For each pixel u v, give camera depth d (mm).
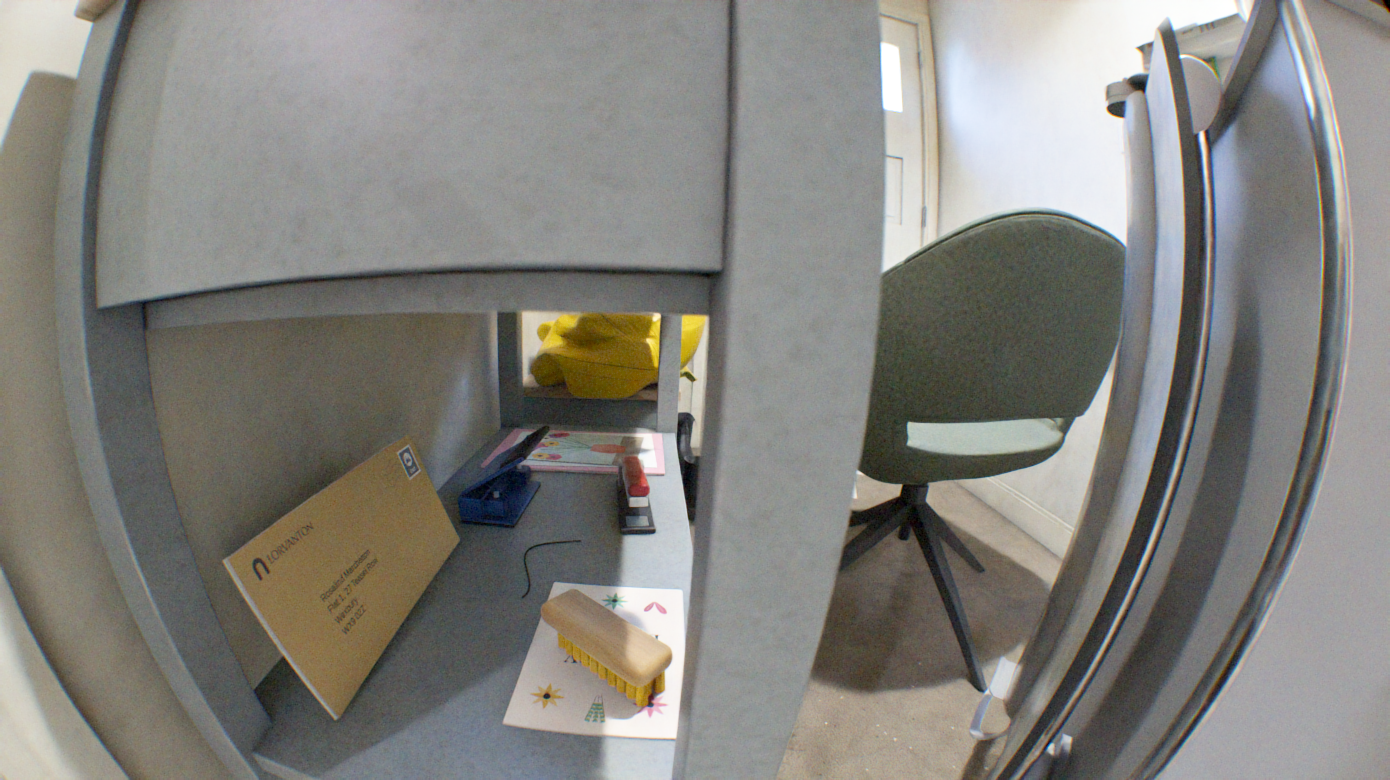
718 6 86
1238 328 196
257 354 258
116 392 110
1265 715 78
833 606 932
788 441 104
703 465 130
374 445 429
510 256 100
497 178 96
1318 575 70
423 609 315
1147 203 213
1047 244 446
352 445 389
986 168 1369
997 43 1127
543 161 95
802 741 593
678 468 636
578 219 99
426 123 91
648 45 88
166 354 176
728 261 97
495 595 344
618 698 251
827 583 114
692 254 101
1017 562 1040
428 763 188
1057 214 436
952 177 1595
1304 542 81
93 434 100
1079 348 520
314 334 324
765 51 82
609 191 97
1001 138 1251
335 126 90
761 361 99
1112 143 778
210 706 138
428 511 372
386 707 219
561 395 884
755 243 93
